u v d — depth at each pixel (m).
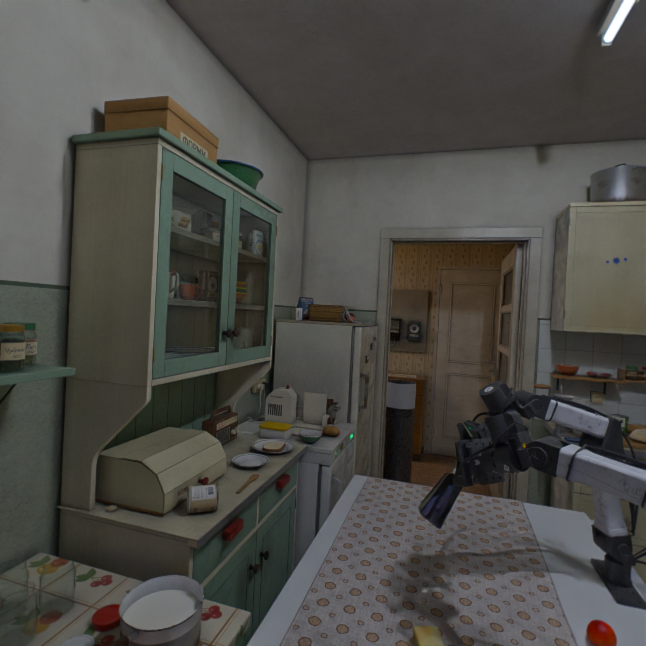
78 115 1.248
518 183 2.728
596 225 2.313
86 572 1.109
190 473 1.322
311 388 2.511
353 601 1.034
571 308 2.348
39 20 1.119
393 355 4.673
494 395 1.082
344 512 1.500
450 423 4.494
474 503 1.626
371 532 1.368
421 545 1.305
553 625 0.986
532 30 1.639
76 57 1.231
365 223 3.025
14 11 1.056
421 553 1.261
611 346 2.565
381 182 2.992
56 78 1.174
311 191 3.148
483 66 1.886
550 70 1.890
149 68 1.519
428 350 4.561
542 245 2.685
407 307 4.609
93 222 1.212
